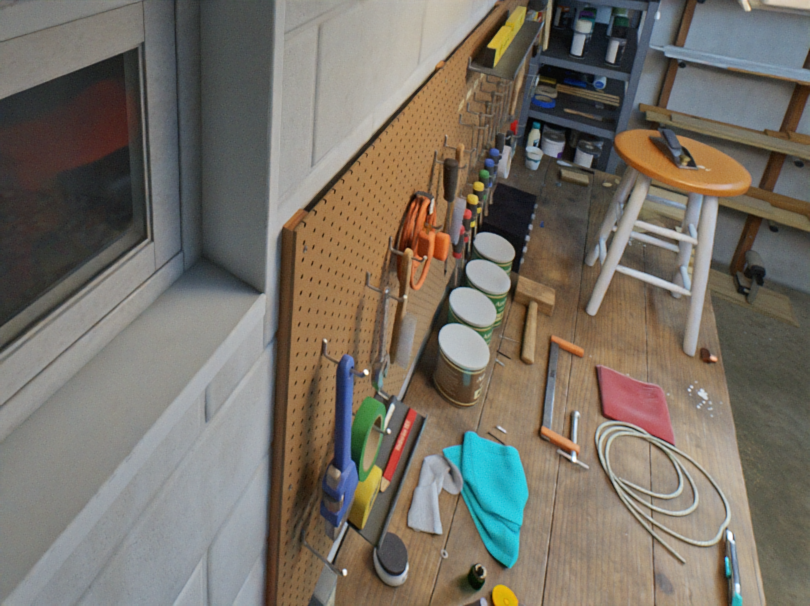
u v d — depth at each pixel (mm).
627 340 1609
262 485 680
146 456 440
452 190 1068
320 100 600
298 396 670
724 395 1446
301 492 760
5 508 386
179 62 525
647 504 1195
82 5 298
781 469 2027
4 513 383
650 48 3031
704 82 2912
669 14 2940
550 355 1545
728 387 2340
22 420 443
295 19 513
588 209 2209
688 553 1116
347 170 721
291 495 724
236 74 526
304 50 542
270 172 530
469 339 1436
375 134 797
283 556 747
